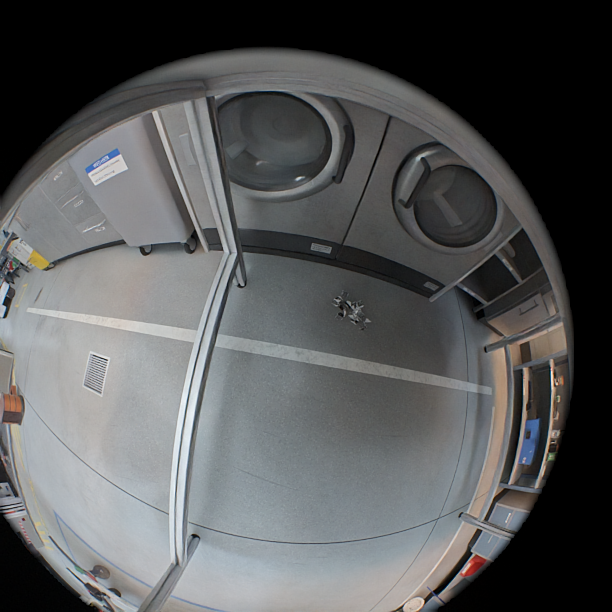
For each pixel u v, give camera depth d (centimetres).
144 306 76.4
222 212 39.8
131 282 80.4
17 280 114.8
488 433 55.1
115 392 67.2
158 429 63.8
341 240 61.6
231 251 55.8
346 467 59.5
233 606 35.6
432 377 66.0
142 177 33.4
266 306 74.5
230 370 68.9
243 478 59.6
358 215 47.7
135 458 60.6
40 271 99.9
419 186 22.2
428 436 59.9
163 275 80.1
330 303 74.5
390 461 58.8
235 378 68.2
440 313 73.6
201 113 11.8
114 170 26.5
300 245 70.3
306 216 54.6
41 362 71.7
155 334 72.9
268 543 51.7
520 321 39.2
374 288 76.3
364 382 66.8
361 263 70.8
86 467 57.4
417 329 71.5
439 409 62.4
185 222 61.1
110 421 64.1
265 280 77.4
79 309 78.9
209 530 53.3
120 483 57.0
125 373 69.2
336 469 59.5
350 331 71.6
